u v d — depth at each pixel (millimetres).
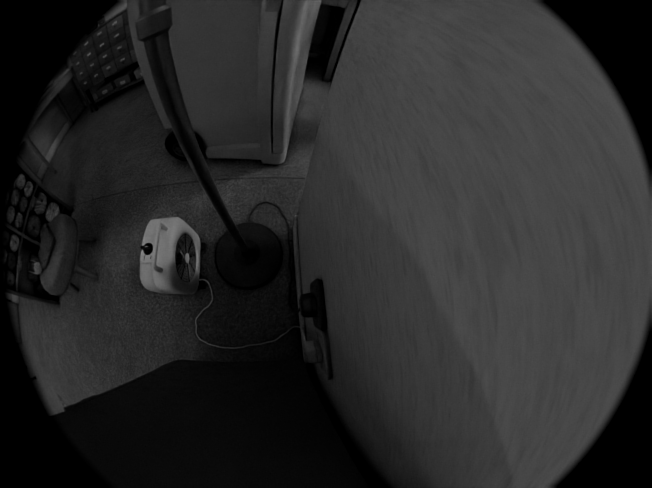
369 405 141
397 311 110
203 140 685
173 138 573
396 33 71
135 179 643
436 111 67
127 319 491
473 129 51
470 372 55
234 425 182
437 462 52
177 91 108
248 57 347
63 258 245
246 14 207
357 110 149
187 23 170
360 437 155
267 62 367
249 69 389
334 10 761
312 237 387
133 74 619
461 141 58
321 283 307
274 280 711
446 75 54
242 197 768
